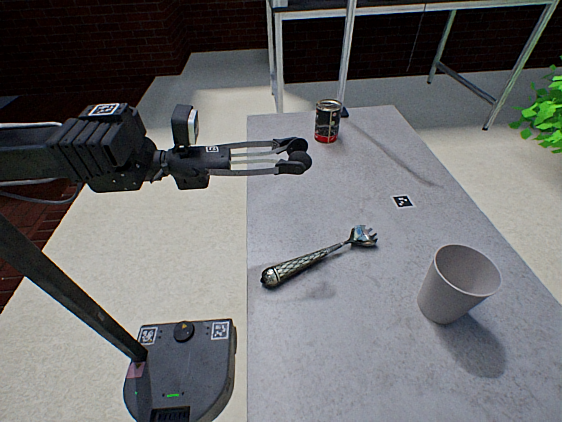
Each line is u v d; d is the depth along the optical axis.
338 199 0.679
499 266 0.533
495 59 2.967
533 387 0.394
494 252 0.556
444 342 0.440
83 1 2.742
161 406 0.851
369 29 2.685
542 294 0.491
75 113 2.926
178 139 0.410
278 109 1.919
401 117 0.955
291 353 0.436
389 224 0.617
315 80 2.988
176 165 0.441
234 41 3.818
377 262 0.549
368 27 2.672
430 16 2.645
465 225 0.608
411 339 0.445
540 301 0.482
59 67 3.136
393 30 2.706
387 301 0.491
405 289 0.506
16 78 3.184
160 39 3.015
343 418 0.377
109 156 0.337
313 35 2.687
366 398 0.392
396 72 2.989
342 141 0.861
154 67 3.206
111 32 2.939
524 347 0.431
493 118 2.124
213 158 0.445
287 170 0.446
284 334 0.457
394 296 0.497
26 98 3.253
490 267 0.409
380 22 2.650
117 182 0.395
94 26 2.891
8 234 0.491
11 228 0.498
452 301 0.401
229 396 0.952
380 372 0.414
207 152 0.450
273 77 2.562
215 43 3.819
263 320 0.475
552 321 0.458
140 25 2.913
